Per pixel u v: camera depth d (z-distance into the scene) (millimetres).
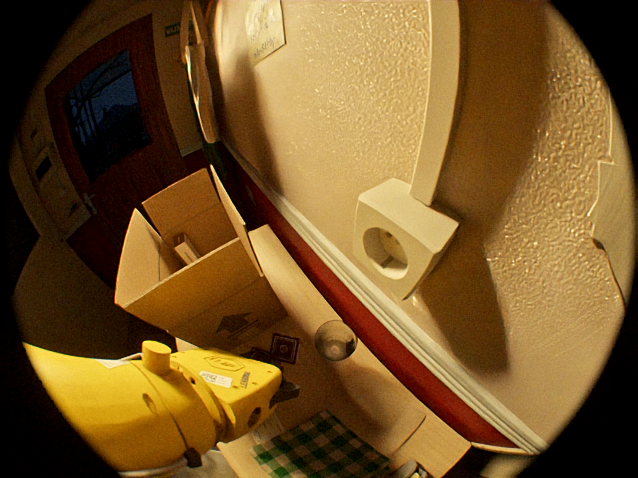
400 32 62
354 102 127
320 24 98
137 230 241
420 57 66
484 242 85
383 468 103
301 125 208
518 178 54
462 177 85
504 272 75
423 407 198
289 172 308
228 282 216
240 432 59
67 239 450
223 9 204
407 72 79
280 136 274
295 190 321
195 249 406
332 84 134
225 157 1217
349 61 106
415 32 56
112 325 672
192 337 221
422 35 54
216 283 201
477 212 84
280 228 574
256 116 327
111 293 824
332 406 231
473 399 99
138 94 535
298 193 316
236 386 89
